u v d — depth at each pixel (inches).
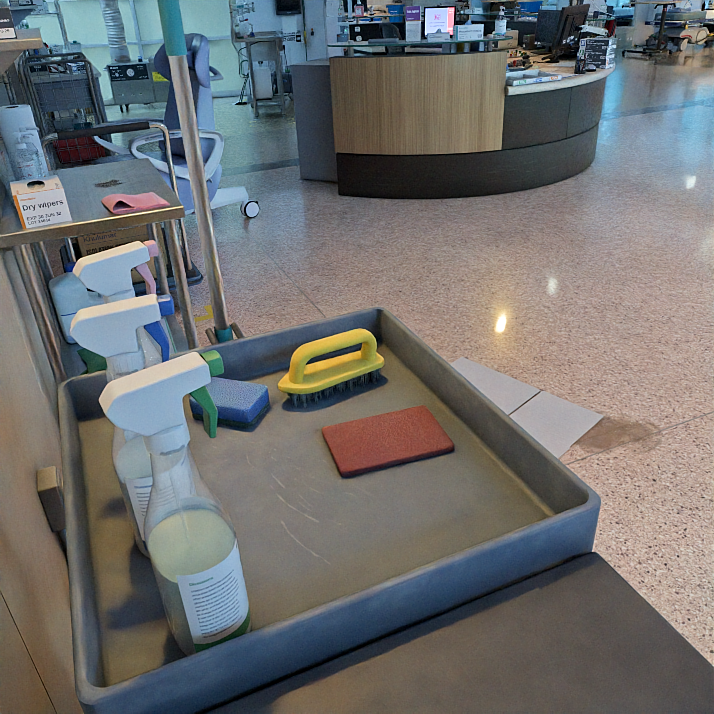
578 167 207.19
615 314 122.40
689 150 227.91
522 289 134.08
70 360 92.40
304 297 135.77
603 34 215.18
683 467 84.21
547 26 240.57
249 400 34.90
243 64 389.10
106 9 343.73
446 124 181.28
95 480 31.73
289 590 25.39
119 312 22.89
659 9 530.22
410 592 22.77
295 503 29.65
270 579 25.91
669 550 72.36
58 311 94.07
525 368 107.18
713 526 75.14
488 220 172.93
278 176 223.67
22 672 37.02
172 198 76.39
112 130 108.16
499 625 22.99
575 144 200.72
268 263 153.49
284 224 178.14
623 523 76.21
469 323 122.05
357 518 28.63
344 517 28.72
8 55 63.44
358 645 22.92
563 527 24.78
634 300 127.18
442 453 32.19
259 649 20.94
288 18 375.75
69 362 91.91
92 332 22.93
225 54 385.09
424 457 31.94
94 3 363.13
